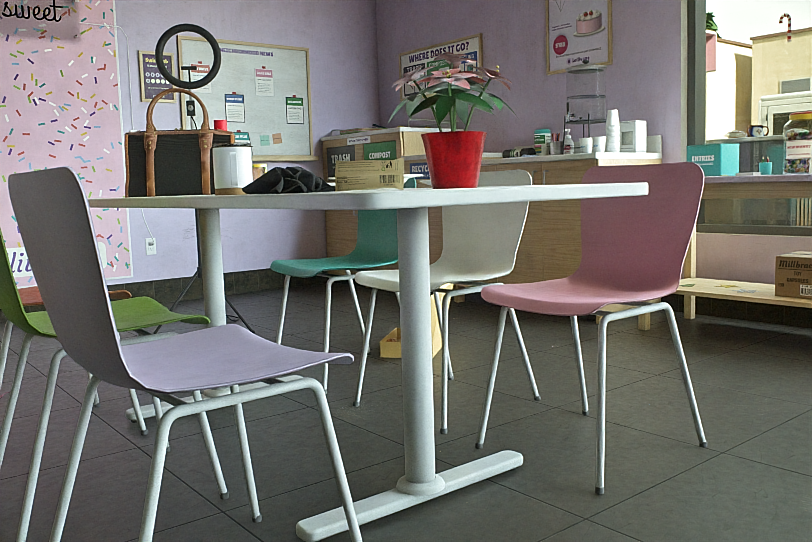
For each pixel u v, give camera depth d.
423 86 5.754
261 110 5.553
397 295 2.978
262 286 5.667
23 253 4.596
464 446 2.168
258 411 2.572
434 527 1.658
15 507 1.818
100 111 4.825
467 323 4.080
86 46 4.741
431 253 4.966
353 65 6.051
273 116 5.619
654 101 4.219
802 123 9.742
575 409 2.484
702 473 1.907
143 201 1.963
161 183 2.333
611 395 2.631
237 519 1.726
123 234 4.974
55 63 4.633
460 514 1.719
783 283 3.273
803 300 3.161
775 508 1.687
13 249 4.558
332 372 3.088
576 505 1.746
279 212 5.723
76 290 1.114
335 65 5.944
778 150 4.023
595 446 2.131
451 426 2.351
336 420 2.448
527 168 4.233
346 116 6.043
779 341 3.388
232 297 5.353
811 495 1.747
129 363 1.381
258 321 4.341
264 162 5.614
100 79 4.810
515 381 2.860
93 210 4.842
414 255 1.696
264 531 1.661
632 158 4.030
